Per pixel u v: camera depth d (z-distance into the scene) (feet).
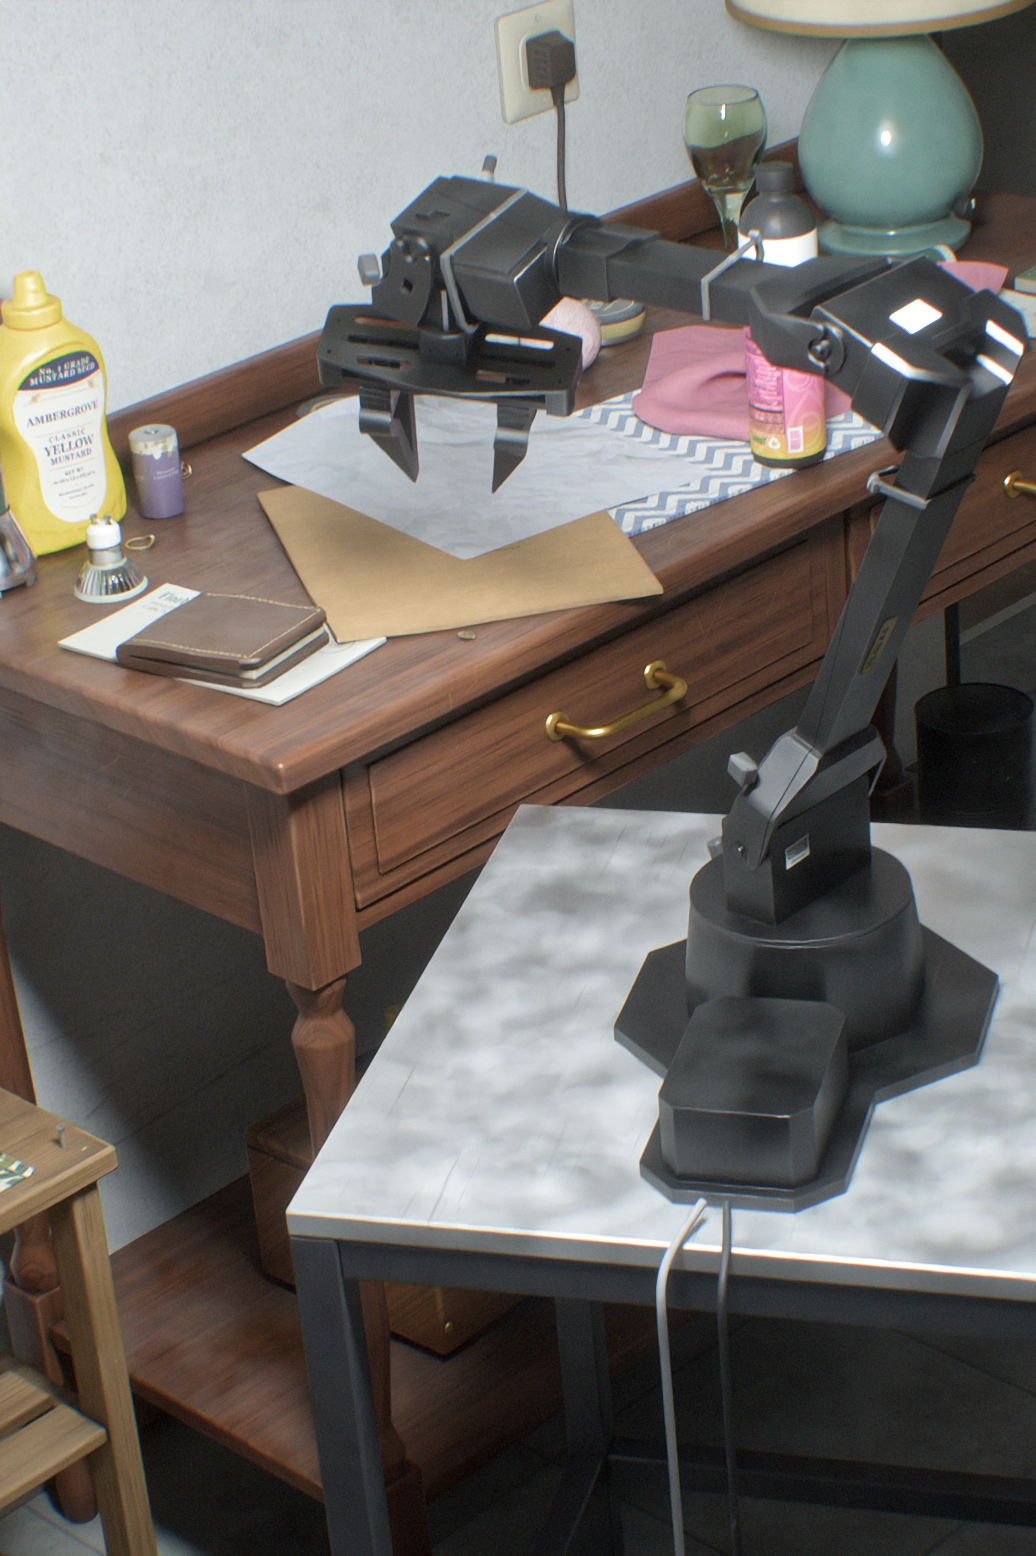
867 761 6.234
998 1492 7.741
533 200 6.165
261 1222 8.622
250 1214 9.007
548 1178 6.055
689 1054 6.044
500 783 7.449
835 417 8.231
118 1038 8.899
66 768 7.602
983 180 14.410
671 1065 6.016
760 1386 9.248
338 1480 6.283
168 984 8.977
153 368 8.393
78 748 7.538
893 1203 5.900
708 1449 7.963
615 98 9.308
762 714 10.479
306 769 6.901
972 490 8.409
